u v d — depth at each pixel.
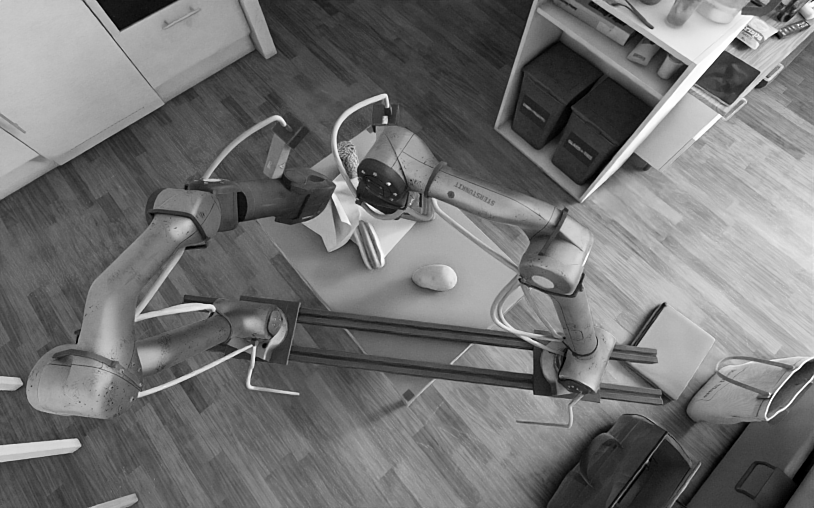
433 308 0.907
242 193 0.616
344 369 1.708
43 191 2.016
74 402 0.375
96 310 0.393
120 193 2.012
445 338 0.855
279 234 0.972
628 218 1.964
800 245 1.913
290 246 0.961
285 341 0.844
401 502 1.532
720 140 2.129
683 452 1.394
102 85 1.882
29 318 1.786
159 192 0.517
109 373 0.385
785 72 2.297
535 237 0.475
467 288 0.923
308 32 2.406
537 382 0.815
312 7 2.482
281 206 0.683
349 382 1.689
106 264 1.877
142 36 1.848
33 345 1.743
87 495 1.540
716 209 1.982
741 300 1.817
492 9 2.476
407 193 0.522
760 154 2.097
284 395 1.670
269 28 2.418
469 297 0.916
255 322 0.719
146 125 2.162
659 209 1.982
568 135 1.822
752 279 1.852
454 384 1.686
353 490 1.547
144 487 1.550
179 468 1.573
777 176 2.050
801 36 1.693
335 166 1.041
